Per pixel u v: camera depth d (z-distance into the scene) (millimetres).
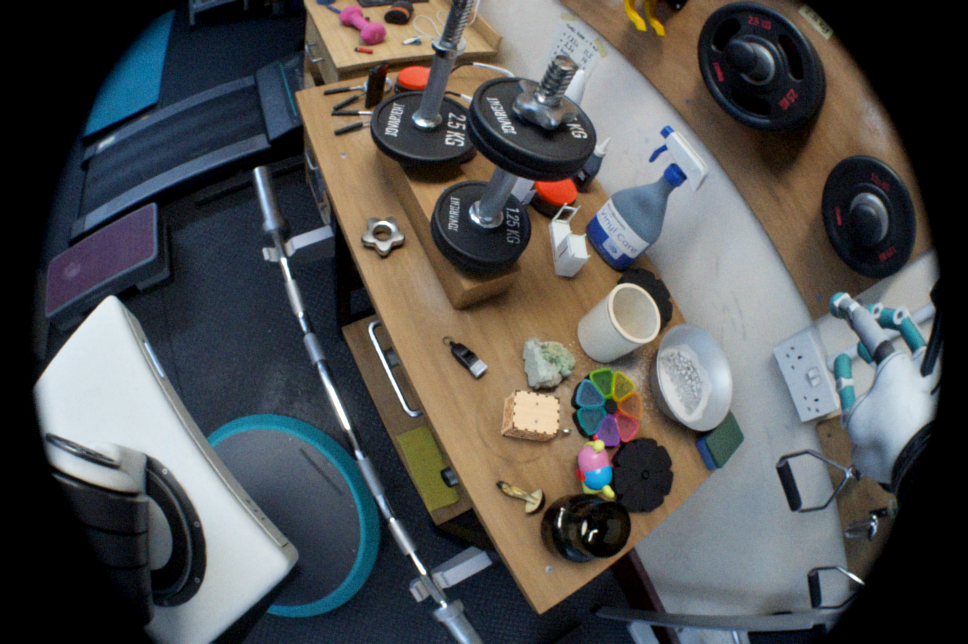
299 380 1309
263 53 1823
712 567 897
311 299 1421
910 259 313
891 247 307
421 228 603
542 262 682
